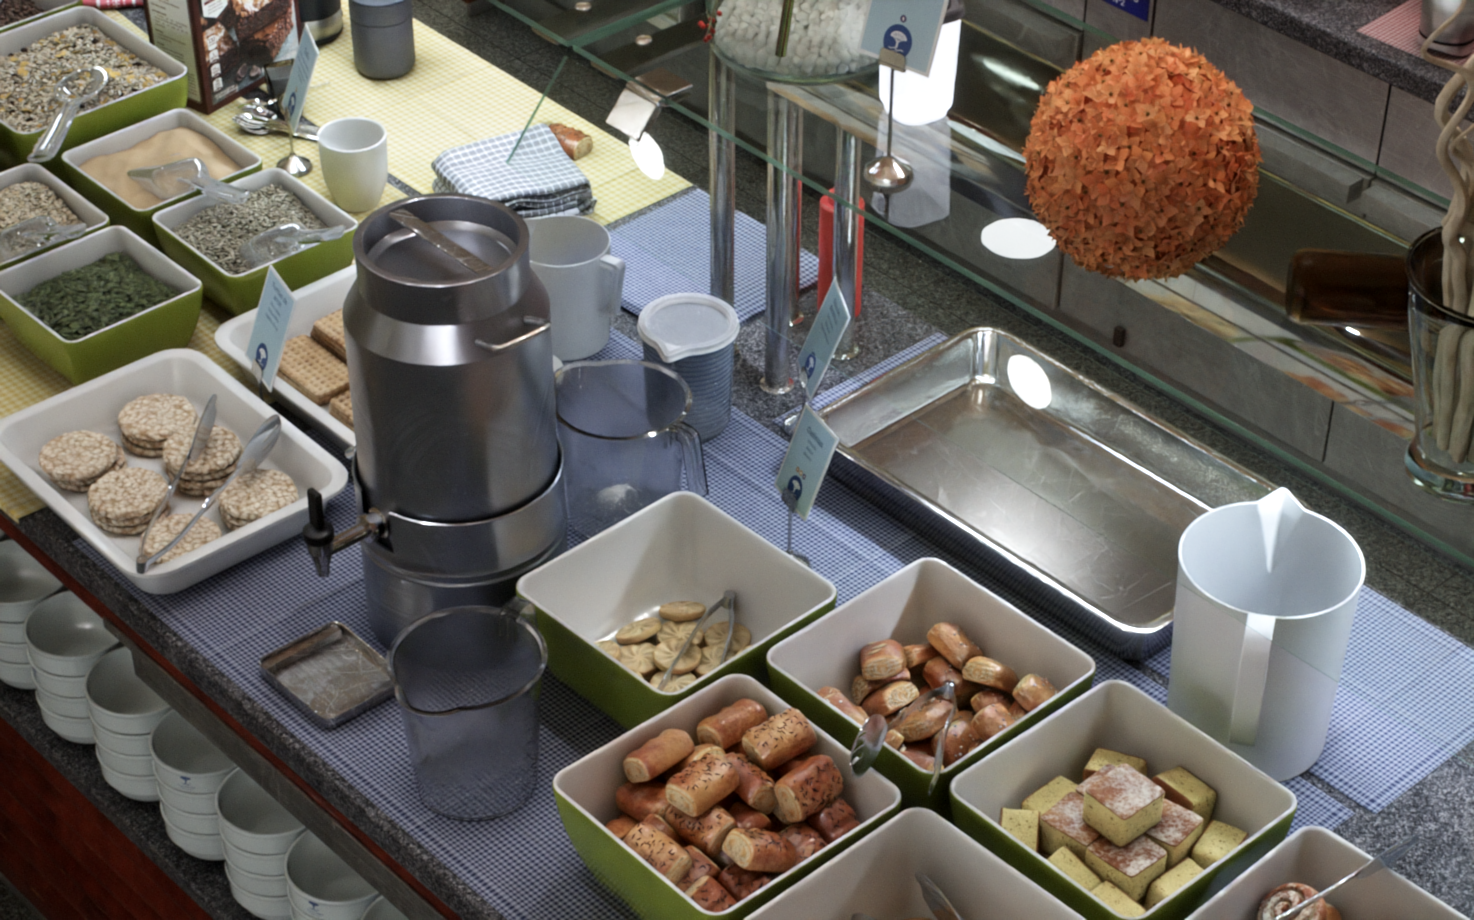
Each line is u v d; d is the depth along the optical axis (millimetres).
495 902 2655
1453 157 4142
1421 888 2708
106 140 3582
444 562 2820
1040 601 3009
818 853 2550
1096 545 3114
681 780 2588
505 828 2735
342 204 3614
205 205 3483
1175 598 3044
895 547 3103
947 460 3231
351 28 3867
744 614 2966
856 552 3094
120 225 3507
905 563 3081
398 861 2743
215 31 3758
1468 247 2233
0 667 3451
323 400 3261
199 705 3033
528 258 2717
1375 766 2842
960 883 2599
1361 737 2877
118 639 3131
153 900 3446
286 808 2981
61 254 3374
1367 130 4244
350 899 3077
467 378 2690
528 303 2720
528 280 2726
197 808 3186
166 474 3161
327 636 2936
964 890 2598
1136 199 2445
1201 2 4385
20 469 3072
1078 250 2530
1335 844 2591
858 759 2617
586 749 2828
